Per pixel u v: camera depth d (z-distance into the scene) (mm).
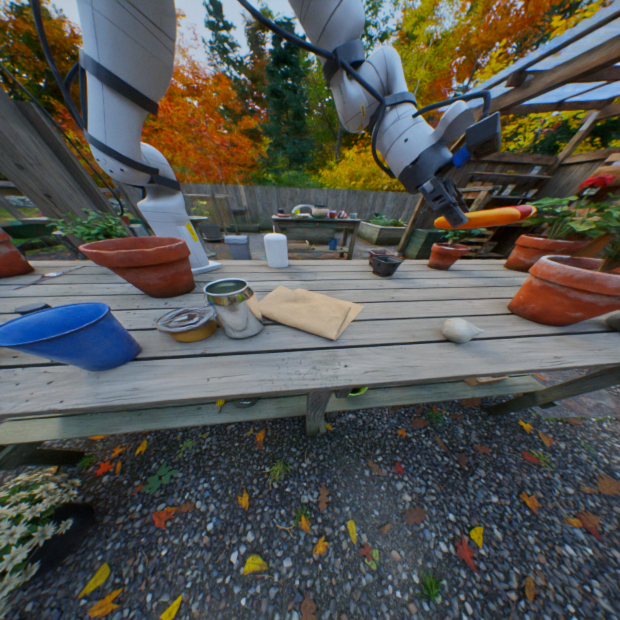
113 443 700
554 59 1379
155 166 354
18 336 180
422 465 669
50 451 579
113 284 439
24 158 409
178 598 430
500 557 498
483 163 2478
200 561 476
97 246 325
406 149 277
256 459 670
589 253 2401
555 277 291
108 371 221
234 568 470
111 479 610
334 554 493
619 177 2029
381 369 237
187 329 243
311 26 232
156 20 220
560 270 284
